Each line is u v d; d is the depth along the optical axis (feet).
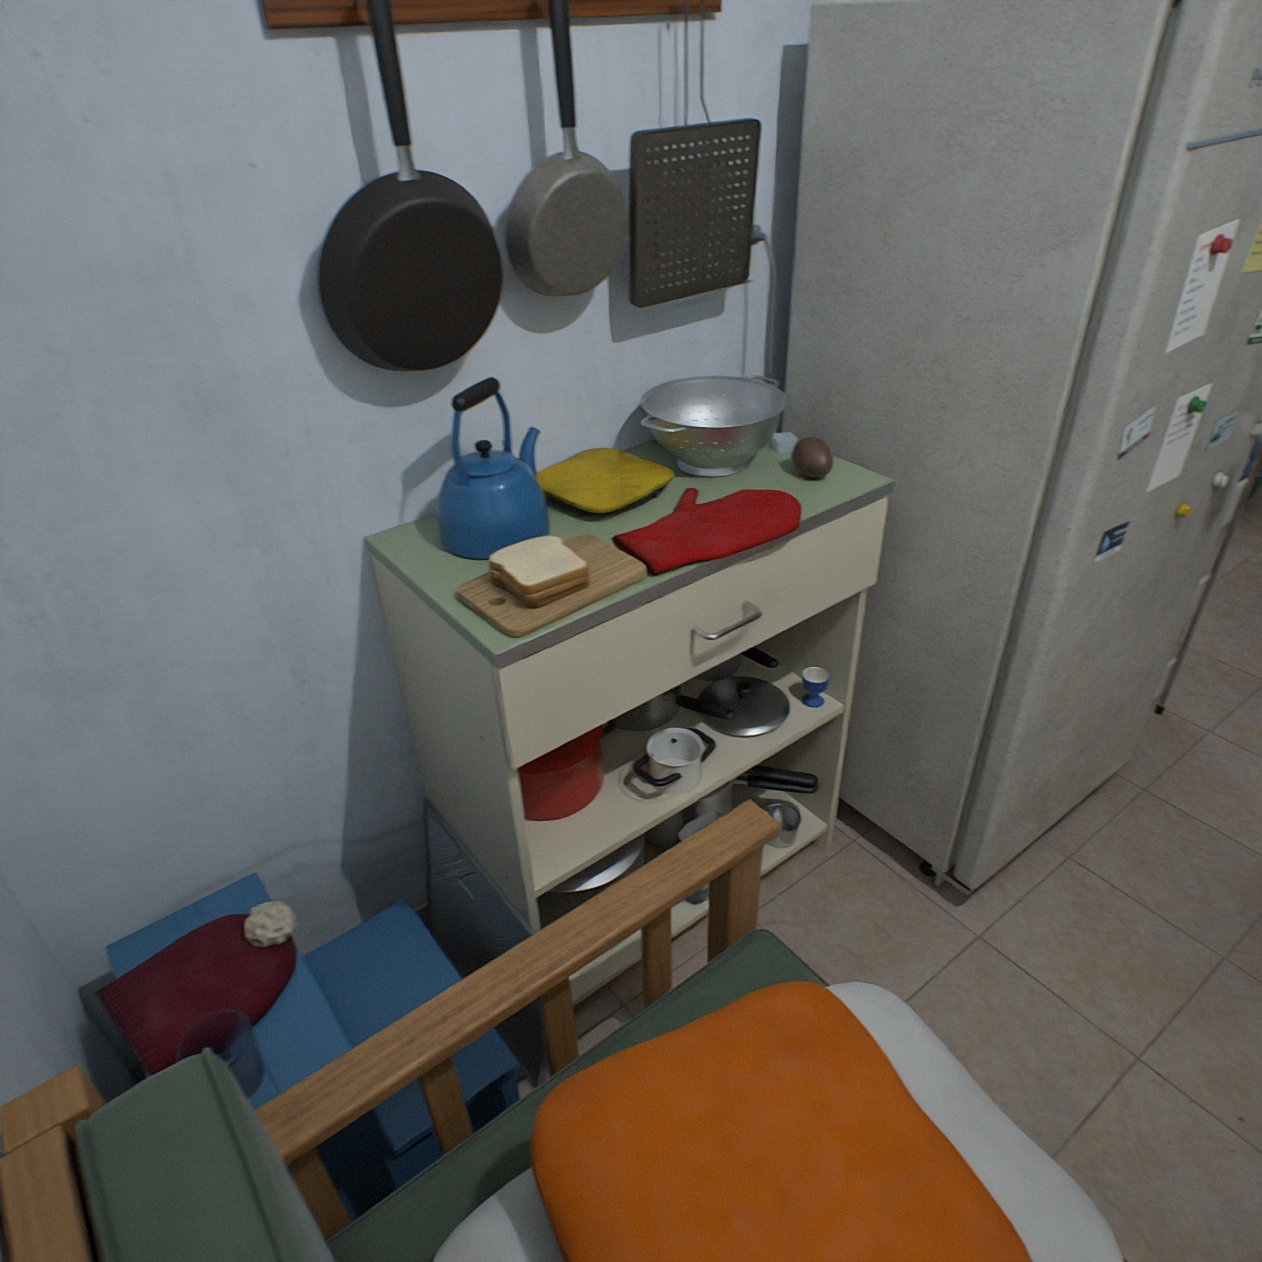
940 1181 2.575
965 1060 4.916
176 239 3.231
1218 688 7.483
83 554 3.507
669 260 4.320
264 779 4.486
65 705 3.721
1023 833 5.590
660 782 4.692
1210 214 3.491
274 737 4.413
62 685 3.678
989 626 4.646
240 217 3.325
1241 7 2.980
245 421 3.661
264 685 4.252
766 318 5.207
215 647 4.015
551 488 4.362
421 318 3.653
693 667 4.216
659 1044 2.978
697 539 3.969
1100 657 5.011
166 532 3.663
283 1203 2.057
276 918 3.858
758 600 4.298
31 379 3.150
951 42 3.690
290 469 3.865
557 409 4.585
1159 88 3.183
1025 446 4.101
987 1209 2.544
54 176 2.943
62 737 3.773
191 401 3.502
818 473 4.479
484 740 3.911
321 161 3.409
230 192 3.270
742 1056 2.875
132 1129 2.132
